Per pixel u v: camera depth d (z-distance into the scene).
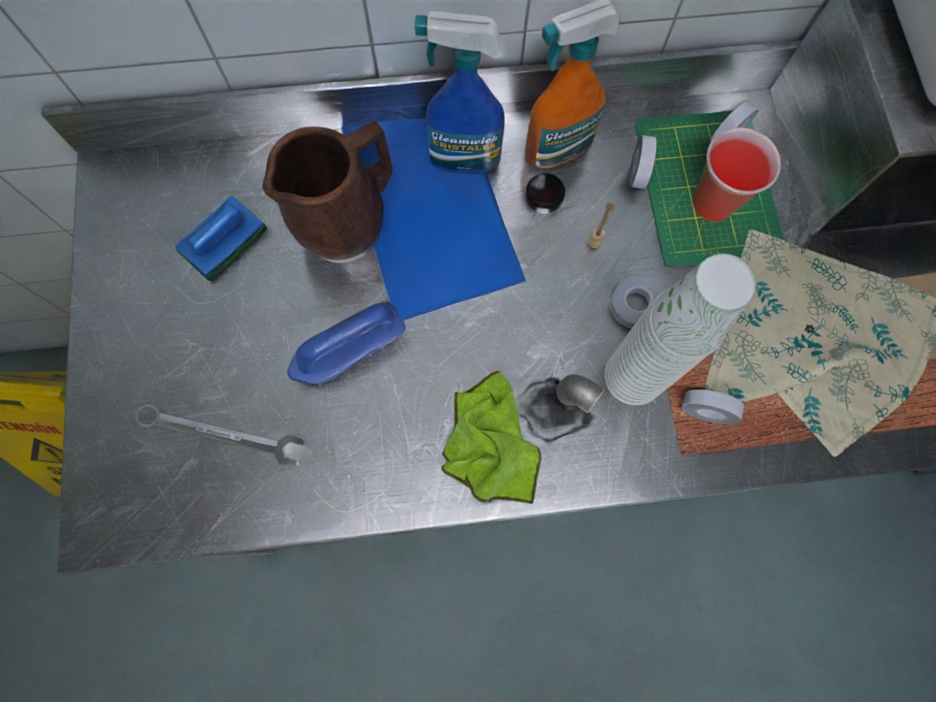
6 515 1.684
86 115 0.937
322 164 0.911
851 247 0.989
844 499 1.727
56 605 1.628
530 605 1.644
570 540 1.688
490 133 0.916
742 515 1.712
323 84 0.947
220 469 0.886
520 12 0.873
